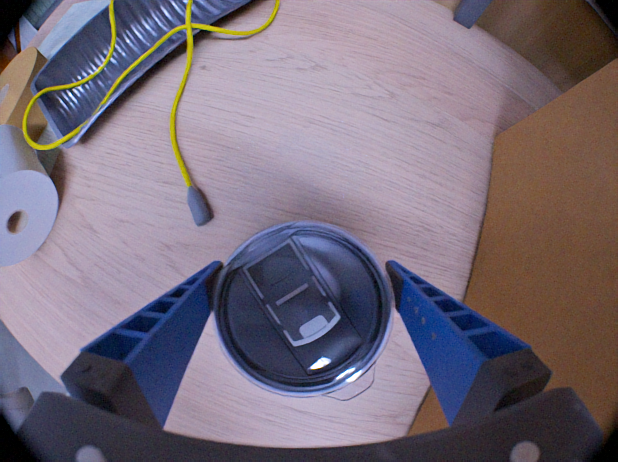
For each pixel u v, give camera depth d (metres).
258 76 0.253
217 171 0.239
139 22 0.225
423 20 0.285
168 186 0.234
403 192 0.252
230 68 0.252
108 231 0.223
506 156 0.231
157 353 0.068
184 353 0.087
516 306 0.165
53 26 0.240
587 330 0.092
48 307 0.205
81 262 0.217
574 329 0.103
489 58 0.289
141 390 0.055
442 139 0.263
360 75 0.263
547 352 0.117
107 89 0.236
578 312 0.104
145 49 0.244
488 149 0.268
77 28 0.243
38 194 0.174
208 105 0.245
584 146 0.123
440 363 0.078
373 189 0.250
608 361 0.067
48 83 0.181
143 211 0.229
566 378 0.092
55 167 0.222
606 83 0.092
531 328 0.141
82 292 0.213
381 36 0.273
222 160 0.241
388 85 0.264
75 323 0.208
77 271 0.215
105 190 0.227
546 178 0.166
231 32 0.230
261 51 0.257
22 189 0.149
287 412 0.221
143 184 0.232
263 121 0.248
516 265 0.180
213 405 0.215
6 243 0.148
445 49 0.281
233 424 0.214
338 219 0.244
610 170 0.097
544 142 0.173
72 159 0.226
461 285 0.248
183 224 0.232
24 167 0.144
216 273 0.130
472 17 0.267
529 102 0.288
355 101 0.258
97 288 0.216
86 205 0.223
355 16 0.274
